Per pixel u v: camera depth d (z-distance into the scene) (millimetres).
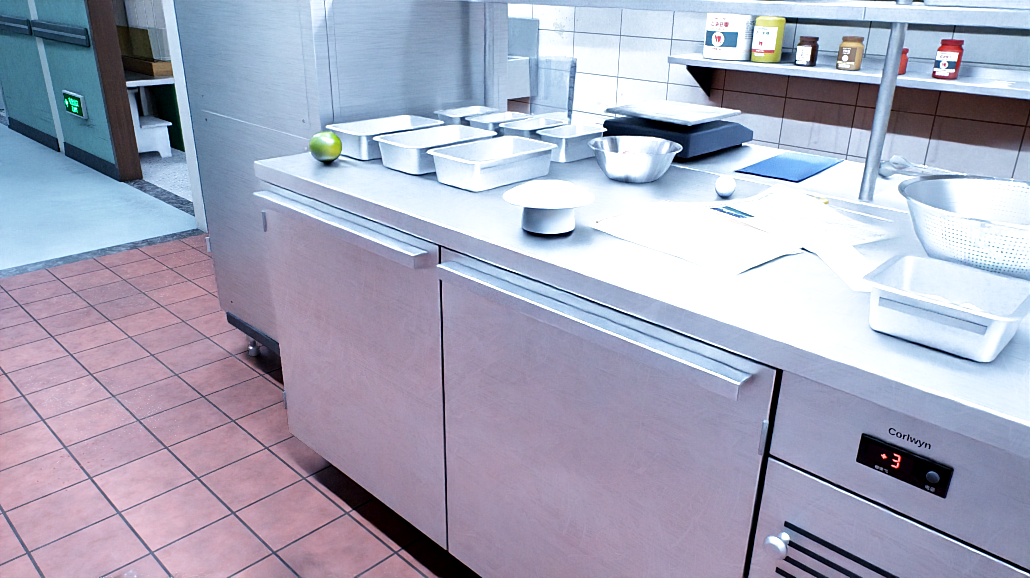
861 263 1169
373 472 1753
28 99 5818
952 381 827
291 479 2017
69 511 1882
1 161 5292
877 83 2728
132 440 2172
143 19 5620
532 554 1402
